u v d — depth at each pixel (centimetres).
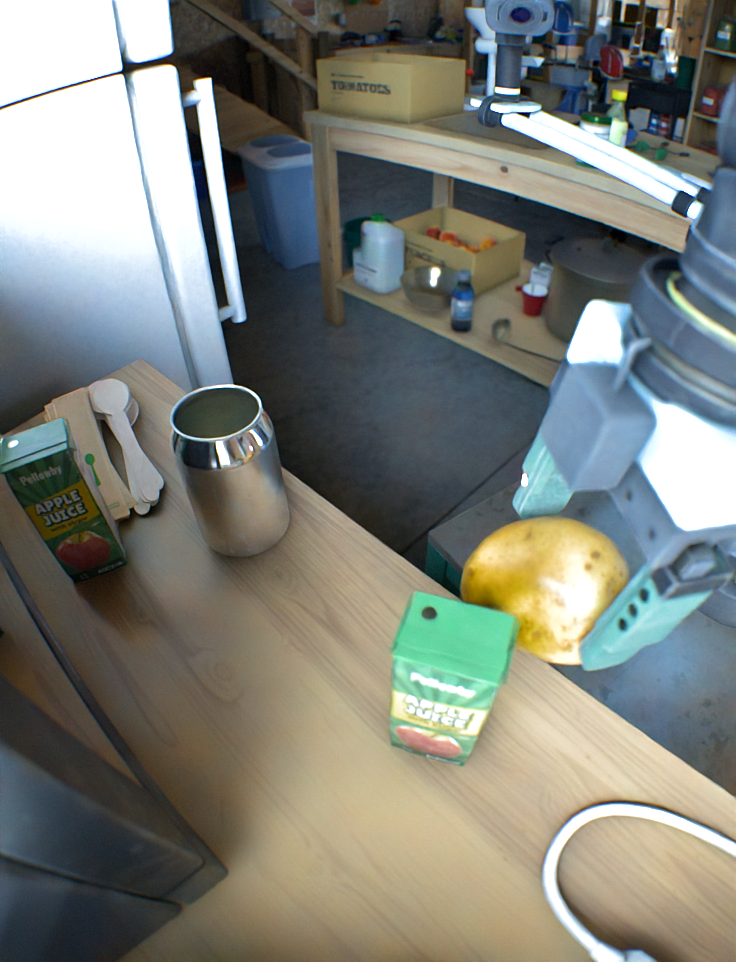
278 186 239.7
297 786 29.5
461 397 198.6
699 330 14.8
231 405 38.2
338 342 224.5
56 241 51.2
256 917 24.2
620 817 27.2
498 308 203.2
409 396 199.4
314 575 39.5
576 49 556.5
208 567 40.1
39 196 47.2
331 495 167.8
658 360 16.7
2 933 12.5
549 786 28.9
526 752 30.4
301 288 258.1
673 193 44.7
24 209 46.8
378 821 28.0
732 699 46.8
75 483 33.4
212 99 57.4
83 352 60.4
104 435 50.5
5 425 57.2
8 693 13.0
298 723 32.1
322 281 223.5
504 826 27.5
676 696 47.7
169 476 46.6
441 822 27.9
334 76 162.8
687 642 51.5
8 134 41.3
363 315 239.0
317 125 176.1
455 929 23.7
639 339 17.0
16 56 37.5
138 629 36.5
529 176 137.3
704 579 18.6
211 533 38.3
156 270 61.9
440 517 161.1
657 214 118.7
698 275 15.2
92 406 50.4
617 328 19.7
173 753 30.6
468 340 188.0
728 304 14.7
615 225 128.4
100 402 49.5
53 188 47.8
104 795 14.7
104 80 44.9
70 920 15.2
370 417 191.9
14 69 38.1
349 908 24.7
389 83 152.4
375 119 163.5
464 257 197.5
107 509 38.6
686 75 257.4
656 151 147.4
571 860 25.8
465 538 61.7
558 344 186.3
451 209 227.8
